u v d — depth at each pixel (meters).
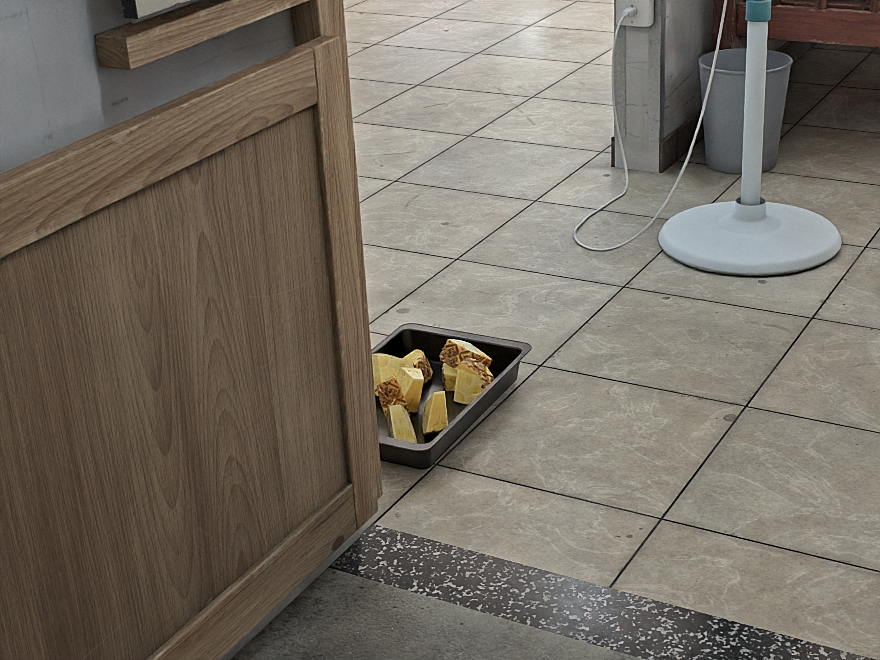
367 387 2.036
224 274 1.716
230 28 1.685
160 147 1.563
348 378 1.987
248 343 1.783
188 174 1.626
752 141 3.118
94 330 1.534
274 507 1.896
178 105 1.582
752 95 3.076
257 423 1.829
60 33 1.513
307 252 1.863
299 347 1.884
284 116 1.753
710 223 3.234
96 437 1.566
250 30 1.794
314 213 1.862
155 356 1.630
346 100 1.928
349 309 1.959
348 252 1.932
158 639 1.724
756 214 3.175
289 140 1.786
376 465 2.167
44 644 1.549
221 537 1.803
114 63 1.556
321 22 1.847
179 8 1.649
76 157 1.454
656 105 3.621
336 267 1.912
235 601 1.838
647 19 3.508
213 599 1.810
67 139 1.549
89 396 1.545
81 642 1.602
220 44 1.747
